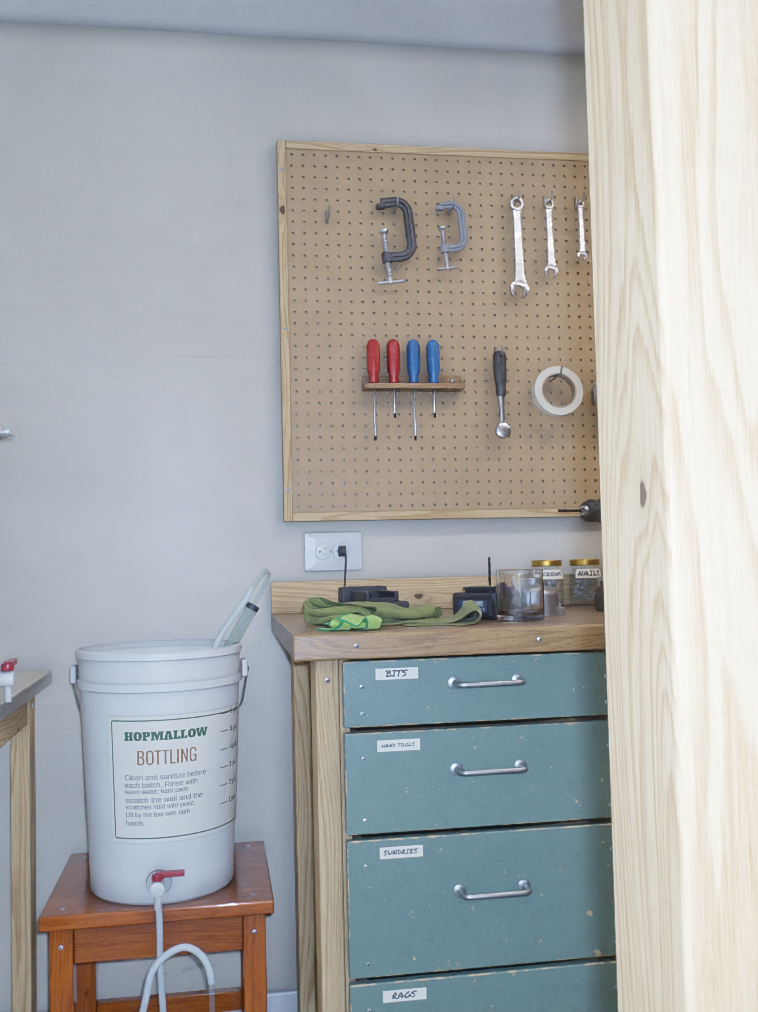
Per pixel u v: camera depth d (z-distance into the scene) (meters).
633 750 0.524
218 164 2.214
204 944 1.746
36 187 2.149
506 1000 1.610
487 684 1.592
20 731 1.978
